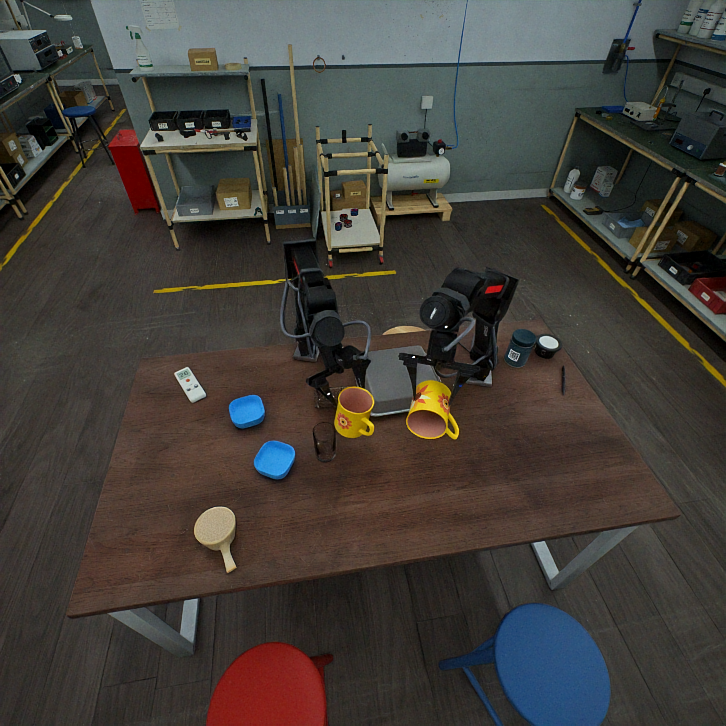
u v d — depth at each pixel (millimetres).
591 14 3102
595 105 3572
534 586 1636
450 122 3486
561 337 2659
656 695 1405
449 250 3377
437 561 1696
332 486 1121
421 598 1601
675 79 3367
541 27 3111
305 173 3596
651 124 3195
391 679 1425
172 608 1566
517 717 1360
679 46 3280
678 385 2385
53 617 1540
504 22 3053
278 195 3520
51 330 2640
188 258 3243
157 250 3318
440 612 1568
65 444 2058
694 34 3013
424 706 1376
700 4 2973
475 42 3112
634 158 3898
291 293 2946
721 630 1540
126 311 2782
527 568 1682
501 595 1612
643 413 2241
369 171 2706
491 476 1148
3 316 2729
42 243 3369
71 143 4950
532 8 3019
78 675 1421
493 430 1256
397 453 1195
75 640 1491
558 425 1272
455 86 3284
